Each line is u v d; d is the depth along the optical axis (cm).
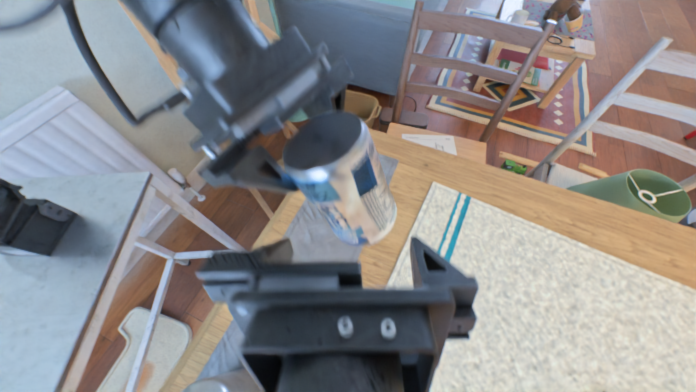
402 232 50.7
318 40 152.4
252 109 14.3
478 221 51.6
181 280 117.2
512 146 160.3
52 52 74.2
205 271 13.2
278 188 18.2
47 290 46.3
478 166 59.3
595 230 51.1
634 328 41.7
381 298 11.3
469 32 77.6
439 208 53.1
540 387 37.6
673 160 154.9
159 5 13.1
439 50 215.7
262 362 12.4
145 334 94.3
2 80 67.6
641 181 78.0
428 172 58.4
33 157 72.3
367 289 11.7
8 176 69.0
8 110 70.3
